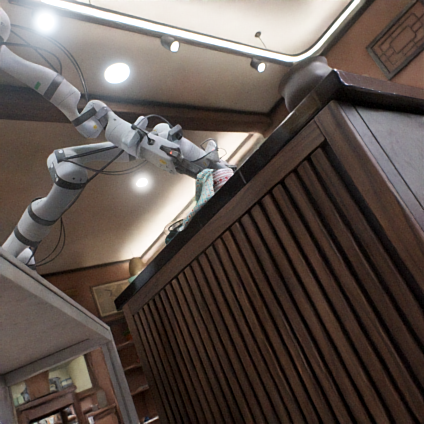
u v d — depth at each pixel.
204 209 0.951
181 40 3.102
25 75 1.048
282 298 0.798
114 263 6.600
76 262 6.025
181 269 1.045
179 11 2.874
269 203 0.802
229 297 0.917
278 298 0.820
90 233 5.368
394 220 0.616
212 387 0.993
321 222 0.719
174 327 1.096
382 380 0.655
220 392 0.972
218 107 4.056
